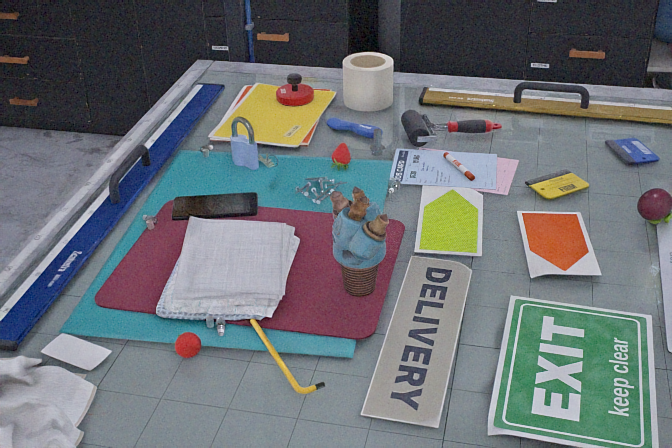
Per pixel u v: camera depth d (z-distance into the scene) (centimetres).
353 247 131.2
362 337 131.0
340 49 348.3
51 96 390.8
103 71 377.9
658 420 117.1
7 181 362.2
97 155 380.4
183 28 358.6
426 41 343.3
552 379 121.6
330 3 339.0
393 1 404.1
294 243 151.0
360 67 196.7
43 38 375.8
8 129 404.8
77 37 371.8
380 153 181.2
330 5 339.5
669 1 345.8
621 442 110.9
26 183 360.3
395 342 129.6
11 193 353.5
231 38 235.1
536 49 335.3
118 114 388.0
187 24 357.3
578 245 150.0
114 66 375.4
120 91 381.4
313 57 352.7
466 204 162.2
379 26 412.0
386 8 406.6
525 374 122.6
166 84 374.4
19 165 374.1
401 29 343.0
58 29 371.8
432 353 127.4
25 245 155.6
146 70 372.9
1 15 369.4
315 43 349.3
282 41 352.0
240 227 152.4
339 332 132.1
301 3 341.6
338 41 346.6
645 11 318.9
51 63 381.6
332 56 350.6
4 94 395.9
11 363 122.7
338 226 132.5
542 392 119.3
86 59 376.6
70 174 366.1
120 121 389.7
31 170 369.9
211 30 356.3
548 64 337.3
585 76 336.7
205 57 363.4
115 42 369.1
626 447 110.2
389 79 198.6
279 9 345.0
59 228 160.2
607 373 122.6
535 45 334.6
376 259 134.5
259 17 348.6
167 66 369.7
